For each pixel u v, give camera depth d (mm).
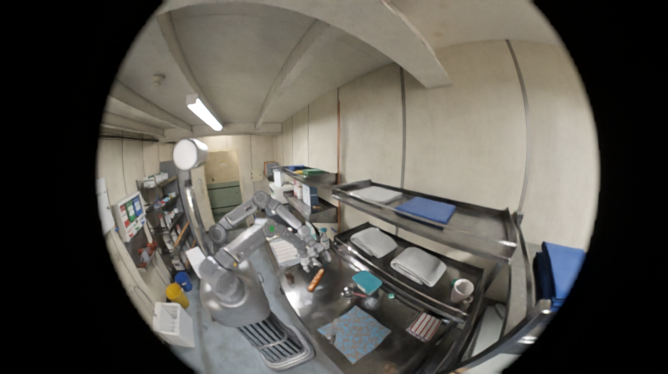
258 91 1012
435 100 558
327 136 1299
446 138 550
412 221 449
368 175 954
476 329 197
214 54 385
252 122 2168
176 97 565
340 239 829
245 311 366
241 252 432
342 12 191
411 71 437
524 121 262
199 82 558
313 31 378
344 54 639
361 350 391
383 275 536
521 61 183
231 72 612
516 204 317
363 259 651
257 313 409
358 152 1007
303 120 1706
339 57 669
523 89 227
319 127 1401
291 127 2093
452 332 381
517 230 258
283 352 490
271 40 446
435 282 427
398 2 258
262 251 2319
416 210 501
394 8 268
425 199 606
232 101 1092
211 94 801
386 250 679
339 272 1048
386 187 839
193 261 1046
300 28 407
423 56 328
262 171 3163
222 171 3403
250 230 537
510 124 316
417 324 490
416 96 629
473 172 470
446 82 461
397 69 677
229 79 685
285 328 681
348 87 1011
